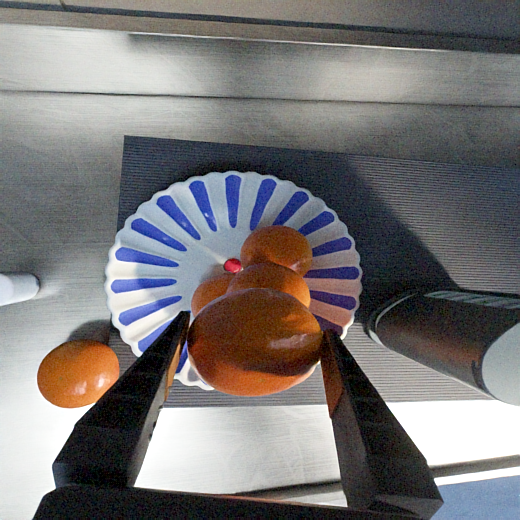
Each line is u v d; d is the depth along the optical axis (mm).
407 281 384
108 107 353
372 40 288
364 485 107
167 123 360
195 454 346
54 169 342
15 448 324
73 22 255
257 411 357
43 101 344
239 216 348
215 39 272
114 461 96
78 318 338
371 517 90
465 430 388
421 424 381
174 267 340
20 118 340
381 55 301
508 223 406
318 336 164
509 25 299
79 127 348
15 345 328
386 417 128
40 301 334
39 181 340
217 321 154
